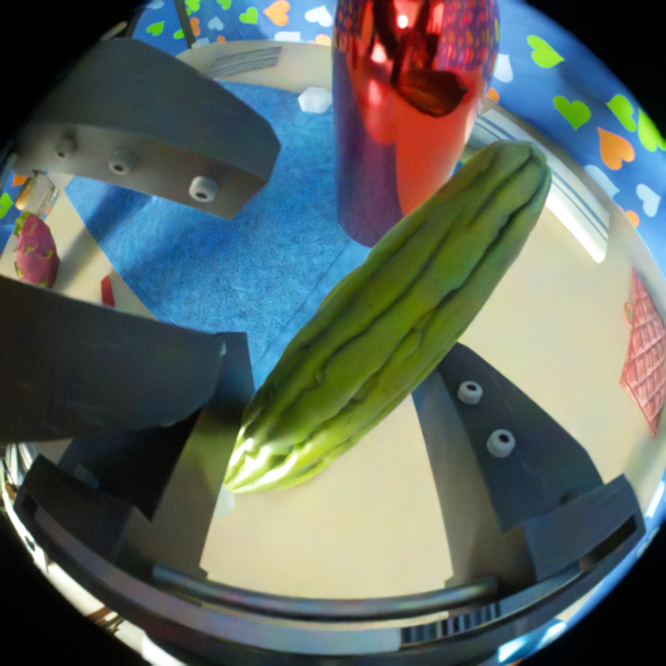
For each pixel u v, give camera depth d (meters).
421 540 0.167
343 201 0.167
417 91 0.072
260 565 0.162
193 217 0.222
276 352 0.195
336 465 0.182
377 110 0.087
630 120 0.088
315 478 0.180
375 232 0.177
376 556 0.164
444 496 0.062
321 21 0.258
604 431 0.176
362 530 0.170
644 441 0.164
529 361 0.194
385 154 0.110
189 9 0.210
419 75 0.064
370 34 0.053
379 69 0.067
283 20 0.270
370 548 0.166
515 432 0.055
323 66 0.289
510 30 0.122
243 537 0.168
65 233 0.236
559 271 0.212
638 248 0.224
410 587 0.155
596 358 0.192
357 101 0.088
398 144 0.102
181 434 0.053
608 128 0.146
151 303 0.205
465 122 0.087
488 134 0.226
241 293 0.205
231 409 0.080
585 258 0.216
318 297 0.203
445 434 0.068
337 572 0.161
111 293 0.207
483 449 0.052
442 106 0.077
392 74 0.067
